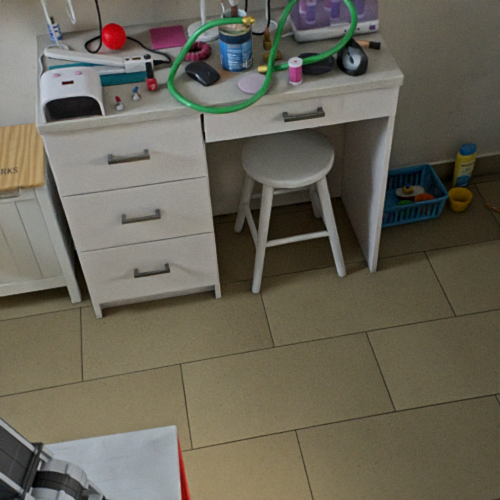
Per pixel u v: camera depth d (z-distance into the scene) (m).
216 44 2.151
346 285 2.574
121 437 1.308
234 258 2.679
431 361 2.347
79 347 2.430
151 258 2.329
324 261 2.654
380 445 2.154
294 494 2.062
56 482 1.054
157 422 2.229
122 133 1.984
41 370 2.374
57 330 2.481
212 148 2.611
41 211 2.260
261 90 1.950
